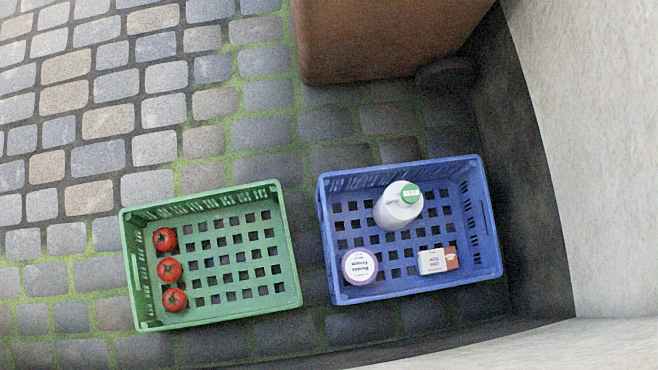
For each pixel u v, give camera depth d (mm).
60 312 1208
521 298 1216
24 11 1399
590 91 799
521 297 1216
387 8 956
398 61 1235
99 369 1184
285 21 1423
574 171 902
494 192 1327
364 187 1292
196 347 1216
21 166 1285
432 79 1280
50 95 1335
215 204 1236
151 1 1418
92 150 1306
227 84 1371
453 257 1244
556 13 855
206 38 1395
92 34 1382
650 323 626
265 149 1337
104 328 1210
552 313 1049
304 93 1375
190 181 1304
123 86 1351
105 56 1368
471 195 1223
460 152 1362
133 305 1062
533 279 1138
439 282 1269
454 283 1082
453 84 1333
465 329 1199
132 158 1313
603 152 791
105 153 1306
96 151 1306
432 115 1381
